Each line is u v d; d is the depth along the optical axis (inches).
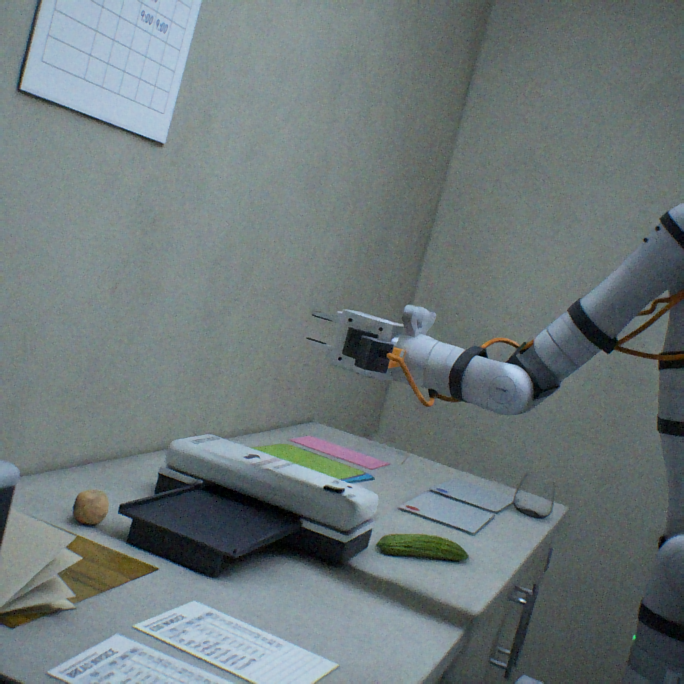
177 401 82.07
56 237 61.82
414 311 59.76
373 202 112.72
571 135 130.55
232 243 83.70
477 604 63.82
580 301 56.83
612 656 126.26
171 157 71.52
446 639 56.14
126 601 49.43
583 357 56.62
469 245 134.33
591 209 129.34
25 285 60.28
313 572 61.39
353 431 128.31
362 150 105.42
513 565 75.40
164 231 73.28
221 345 86.82
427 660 52.35
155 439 80.32
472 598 64.77
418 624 57.31
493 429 132.28
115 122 63.87
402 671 50.05
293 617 53.25
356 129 102.34
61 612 46.20
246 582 56.55
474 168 134.53
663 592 53.17
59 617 45.62
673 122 126.50
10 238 57.93
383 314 127.00
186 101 71.40
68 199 61.93
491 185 133.69
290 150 89.29
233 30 74.80
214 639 47.55
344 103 97.72
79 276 65.09
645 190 127.26
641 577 125.52
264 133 83.80
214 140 76.48
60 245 62.40
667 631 52.79
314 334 106.61
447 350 59.67
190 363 82.42
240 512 63.78
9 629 43.14
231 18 74.08
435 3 114.33
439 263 135.56
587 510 127.97
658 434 125.56
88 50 59.51
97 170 63.88
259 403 97.85
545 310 130.71
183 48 68.77
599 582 127.13
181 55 68.77
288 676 45.73
